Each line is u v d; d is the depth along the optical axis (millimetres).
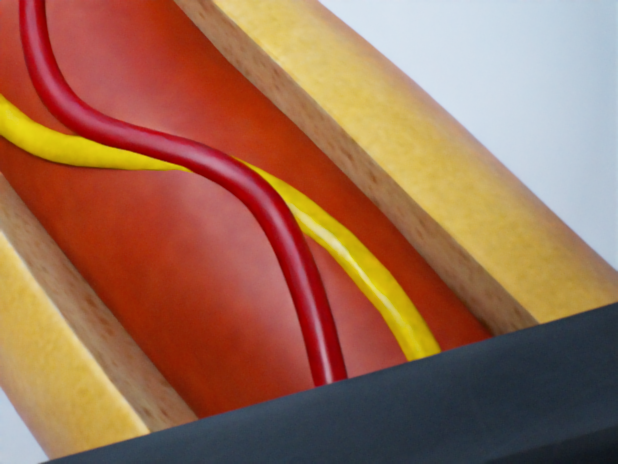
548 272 124
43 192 145
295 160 137
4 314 137
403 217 133
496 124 164
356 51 142
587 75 163
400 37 172
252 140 137
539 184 159
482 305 128
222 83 143
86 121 140
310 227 130
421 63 170
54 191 143
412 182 129
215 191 134
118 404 127
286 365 125
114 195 138
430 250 131
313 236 130
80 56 145
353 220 132
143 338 138
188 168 135
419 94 140
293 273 127
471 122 165
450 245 127
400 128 134
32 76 145
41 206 146
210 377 130
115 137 138
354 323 125
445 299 128
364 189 137
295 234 129
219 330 129
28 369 135
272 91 144
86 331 135
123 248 137
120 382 131
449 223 127
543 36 167
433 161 131
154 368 140
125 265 137
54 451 134
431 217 127
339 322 125
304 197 132
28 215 149
